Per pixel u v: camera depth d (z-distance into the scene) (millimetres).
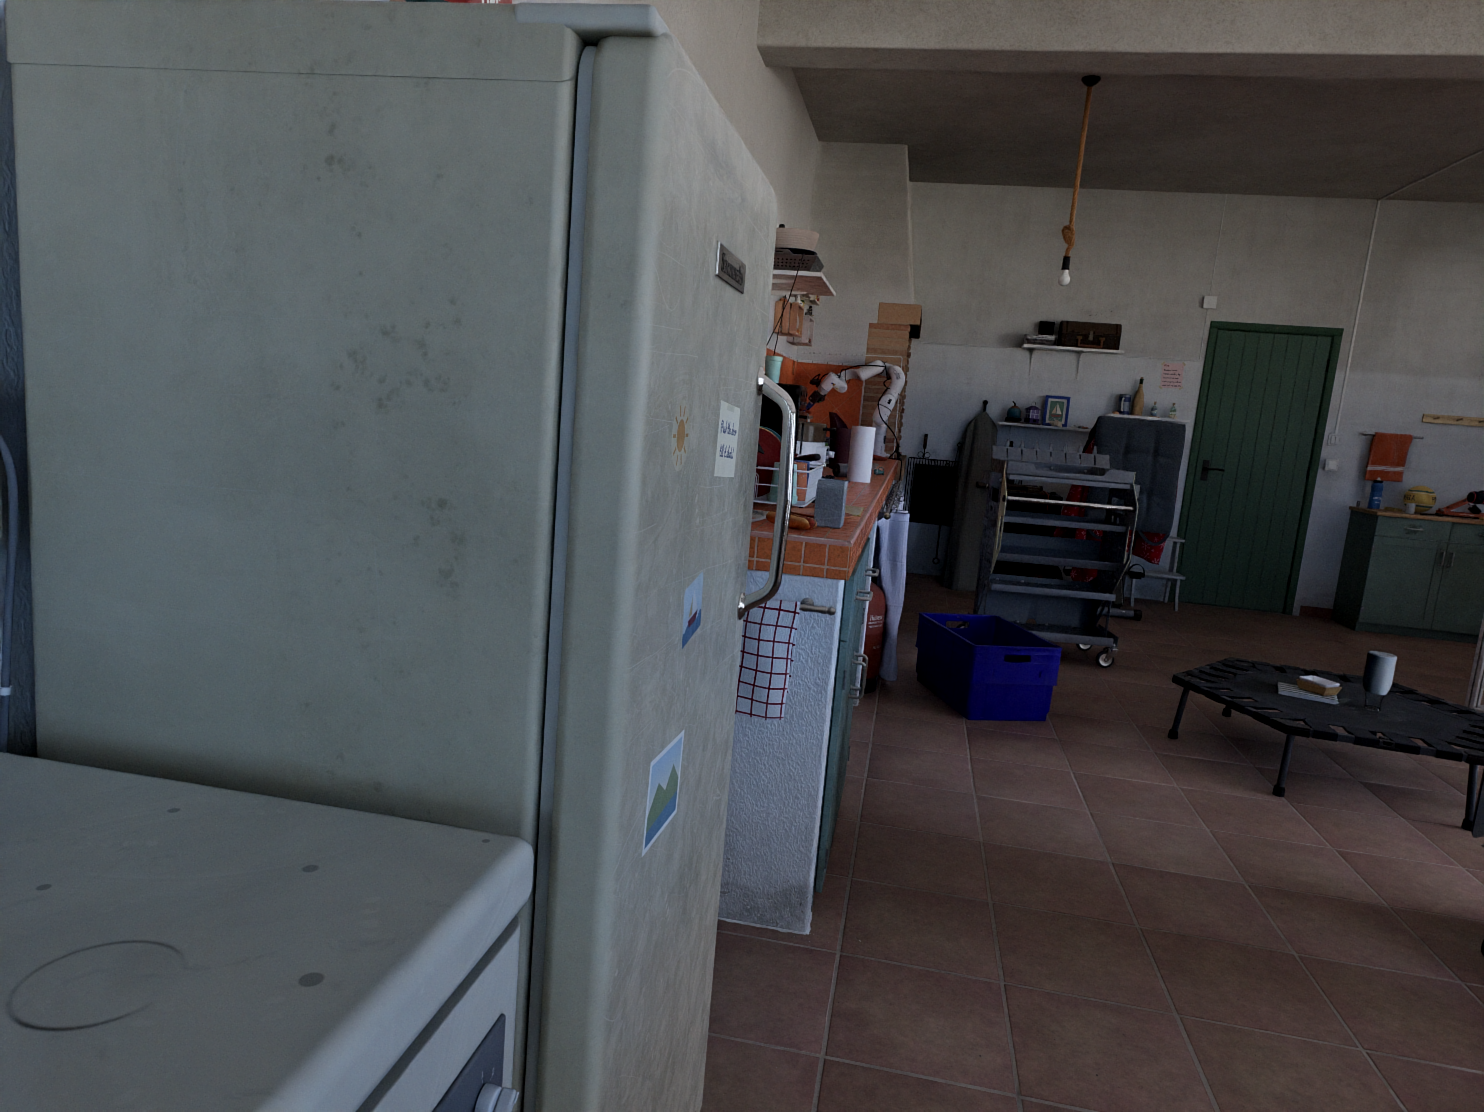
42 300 858
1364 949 2377
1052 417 7114
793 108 5169
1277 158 5860
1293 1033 2010
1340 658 5724
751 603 1330
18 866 640
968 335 7228
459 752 845
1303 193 6608
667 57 743
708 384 996
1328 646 6049
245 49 790
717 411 1054
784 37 4038
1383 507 6874
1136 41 3798
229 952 565
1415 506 6636
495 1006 702
